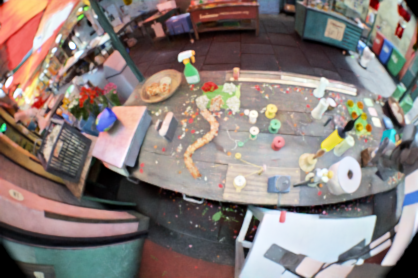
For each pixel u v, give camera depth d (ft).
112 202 2.907
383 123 1.216
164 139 2.260
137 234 2.909
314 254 0.788
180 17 7.906
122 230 2.416
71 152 1.984
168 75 3.088
